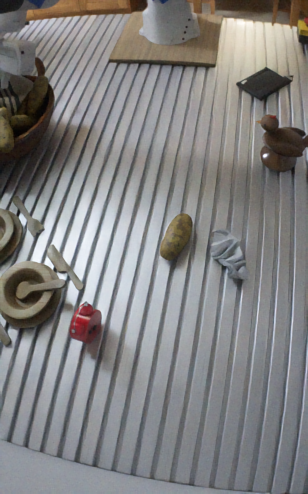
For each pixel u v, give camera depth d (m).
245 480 0.544
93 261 0.746
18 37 1.184
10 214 0.773
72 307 0.705
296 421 0.591
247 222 0.773
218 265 0.722
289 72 0.973
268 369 0.638
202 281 0.710
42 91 0.820
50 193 0.831
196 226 0.778
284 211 0.765
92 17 1.192
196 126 0.900
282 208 0.769
